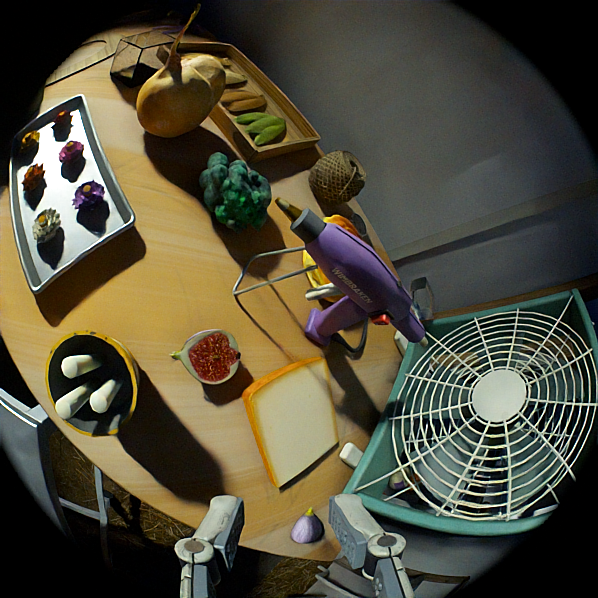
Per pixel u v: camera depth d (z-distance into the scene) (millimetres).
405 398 336
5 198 65
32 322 100
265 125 306
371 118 371
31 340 96
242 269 255
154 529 486
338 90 357
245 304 249
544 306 242
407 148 375
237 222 228
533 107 135
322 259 165
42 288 103
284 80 390
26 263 92
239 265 254
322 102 395
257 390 217
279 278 197
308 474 250
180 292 205
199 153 241
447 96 251
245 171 213
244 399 219
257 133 303
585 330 135
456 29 116
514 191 279
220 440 196
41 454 69
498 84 161
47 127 89
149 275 187
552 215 235
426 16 126
